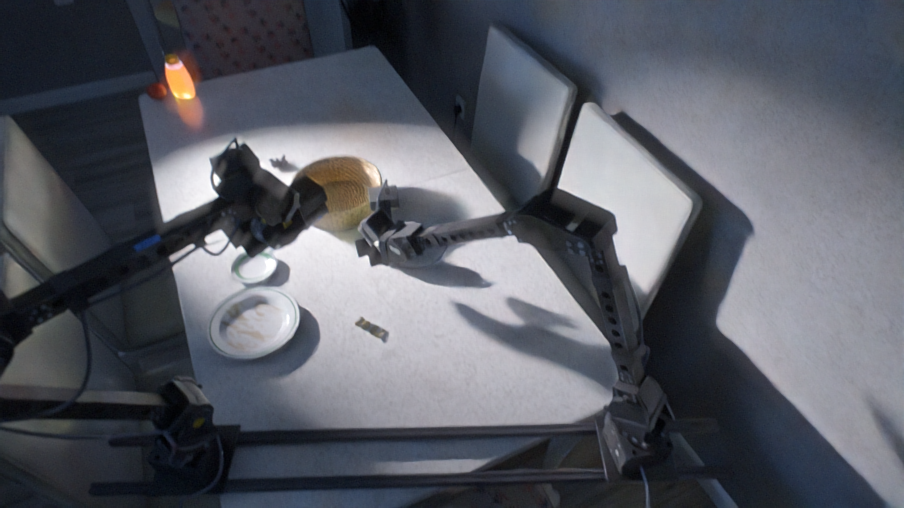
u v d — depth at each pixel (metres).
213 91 2.068
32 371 1.143
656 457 1.108
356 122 1.954
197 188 1.710
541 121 1.879
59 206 1.631
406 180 1.753
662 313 1.826
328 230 1.590
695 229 1.573
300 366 1.305
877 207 1.103
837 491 1.408
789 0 1.133
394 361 1.318
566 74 1.895
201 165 1.784
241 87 2.090
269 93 2.066
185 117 1.956
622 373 1.023
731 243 1.470
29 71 3.180
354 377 1.288
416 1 2.861
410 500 1.110
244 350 1.311
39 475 1.051
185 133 1.894
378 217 1.265
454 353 1.336
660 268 1.541
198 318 1.390
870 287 1.167
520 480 1.118
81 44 3.205
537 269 1.517
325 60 2.231
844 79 1.084
